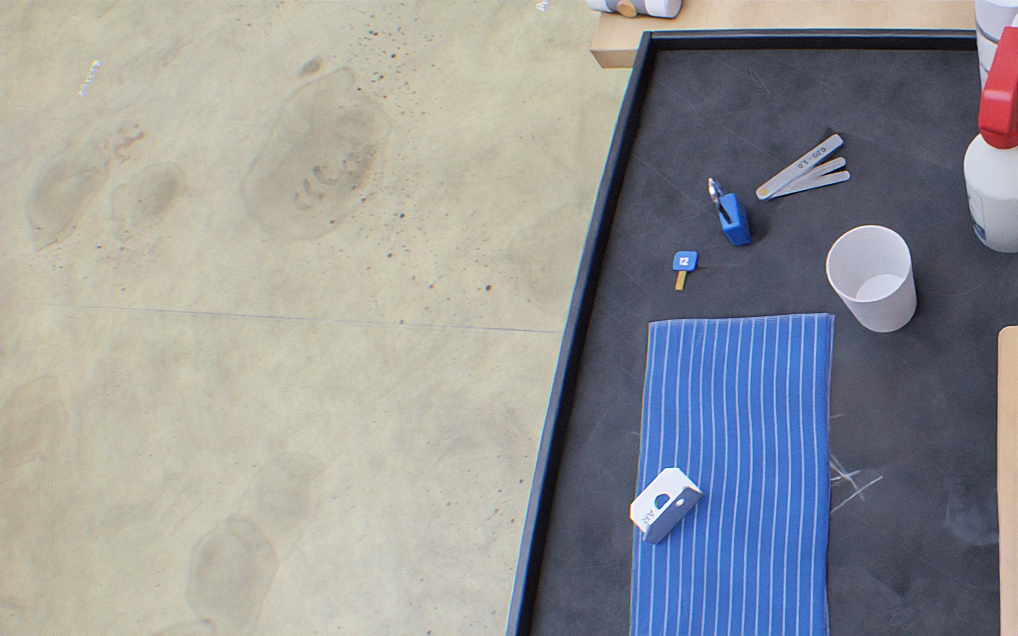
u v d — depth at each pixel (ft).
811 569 2.468
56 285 6.252
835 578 2.469
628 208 2.909
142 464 5.665
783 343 2.709
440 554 5.407
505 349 5.909
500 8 7.018
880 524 2.520
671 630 2.414
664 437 2.618
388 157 6.529
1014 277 2.777
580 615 2.442
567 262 6.131
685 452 2.600
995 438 2.600
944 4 3.319
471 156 6.491
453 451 5.656
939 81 3.044
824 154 2.919
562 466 2.601
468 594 5.313
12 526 5.502
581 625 2.432
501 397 5.785
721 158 2.964
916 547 2.495
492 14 6.999
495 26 6.949
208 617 5.259
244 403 5.819
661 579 2.466
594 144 6.477
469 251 6.194
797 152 2.962
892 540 2.503
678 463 2.588
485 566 5.377
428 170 6.465
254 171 6.554
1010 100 2.151
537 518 2.480
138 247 6.346
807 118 3.009
